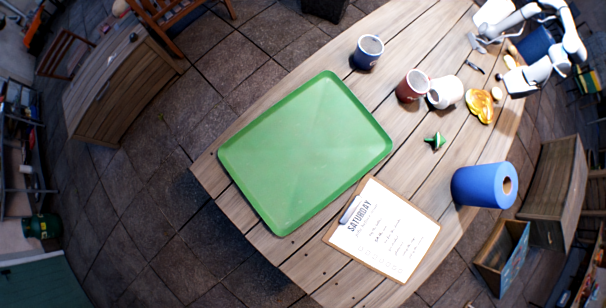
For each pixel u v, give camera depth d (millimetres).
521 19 330
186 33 1502
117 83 976
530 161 1290
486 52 621
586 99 1399
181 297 1211
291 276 530
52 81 1568
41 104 1526
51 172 1366
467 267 1195
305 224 550
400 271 520
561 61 192
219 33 1486
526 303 1046
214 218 1296
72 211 1303
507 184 375
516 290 1098
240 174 567
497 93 548
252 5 1522
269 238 546
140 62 1026
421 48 618
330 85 597
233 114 1385
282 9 1506
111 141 1248
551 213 796
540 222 906
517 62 604
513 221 1061
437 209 545
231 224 1289
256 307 1205
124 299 1188
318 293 521
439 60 611
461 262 1205
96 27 1633
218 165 575
